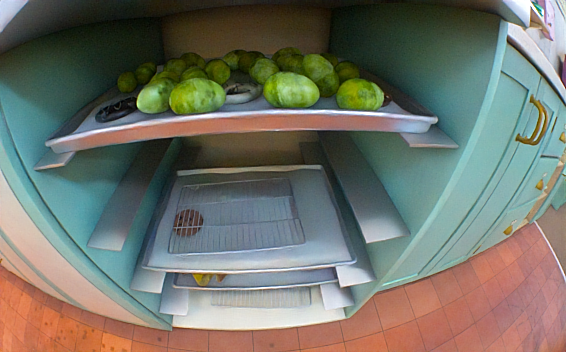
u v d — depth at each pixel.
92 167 0.285
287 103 0.198
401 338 0.559
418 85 0.254
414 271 0.588
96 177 0.296
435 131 0.217
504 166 0.316
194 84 0.177
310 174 0.652
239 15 0.523
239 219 0.516
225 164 0.857
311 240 0.474
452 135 0.204
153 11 0.343
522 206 0.499
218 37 0.558
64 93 0.196
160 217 0.494
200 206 0.515
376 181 0.393
